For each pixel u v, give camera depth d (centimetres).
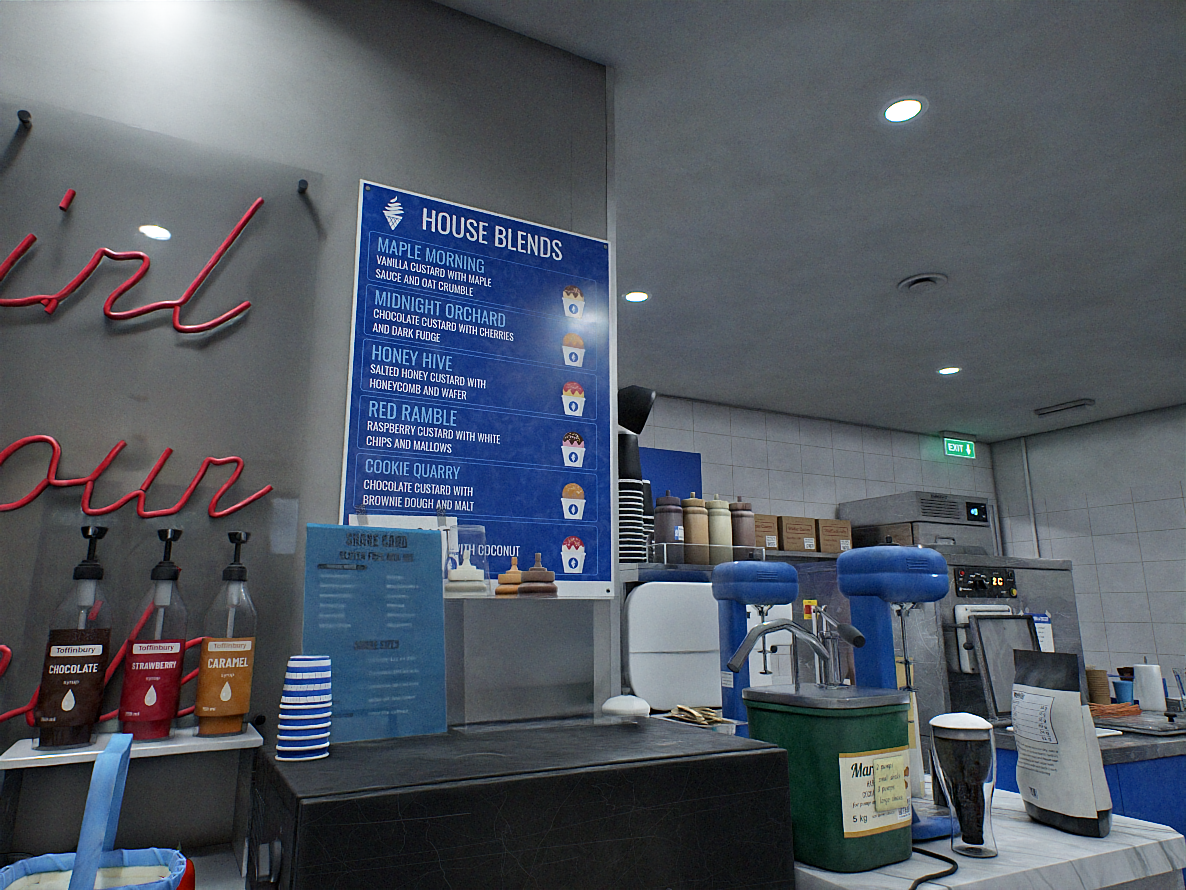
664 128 225.4
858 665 130.0
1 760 102.2
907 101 214.3
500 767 90.4
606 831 89.8
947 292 341.7
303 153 158.0
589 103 194.9
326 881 75.6
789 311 361.6
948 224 282.3
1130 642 540.7
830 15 184.0
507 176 179.7
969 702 262.4
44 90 138.4
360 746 105.8
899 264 314.0
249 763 118.3
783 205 268.0
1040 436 608.8
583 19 184.5
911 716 150.9
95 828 71.9
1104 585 558.3
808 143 233.1
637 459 199.5
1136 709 265.8
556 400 174.1
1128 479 551.1
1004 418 562.9
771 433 535.7
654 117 220.4
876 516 515.3
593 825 89.2
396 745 106.3
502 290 172.8
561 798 88.0
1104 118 223.6
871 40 192.1
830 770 106.7
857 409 536.0
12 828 114.9
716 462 508.7
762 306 355.5
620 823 90.8
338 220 158.8
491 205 176.3
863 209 271.2
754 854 98.4
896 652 278.3
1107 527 560.1
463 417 162.9
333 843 76.4
